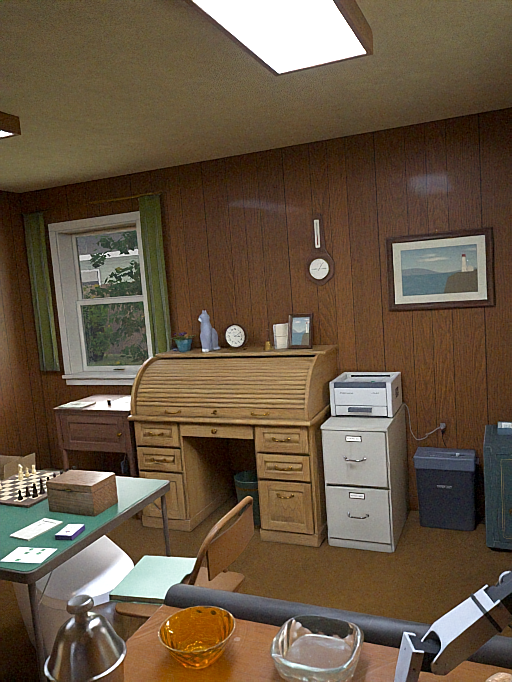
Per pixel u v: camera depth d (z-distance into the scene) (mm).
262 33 1850
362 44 1987
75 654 633
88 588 2194
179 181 4147
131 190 4316
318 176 3743
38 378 4884
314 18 1772
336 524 3329
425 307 3558
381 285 3674
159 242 4191
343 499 3292
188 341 4058
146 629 972
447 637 534
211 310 4180
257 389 3449
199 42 2072
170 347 4271
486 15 2028
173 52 2143
